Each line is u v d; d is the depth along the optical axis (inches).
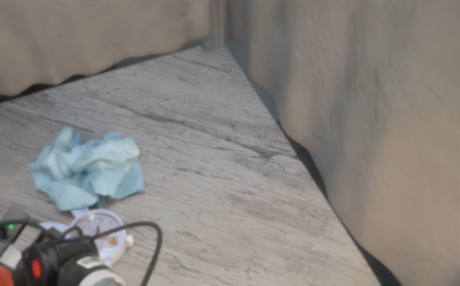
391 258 38.89
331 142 41.54
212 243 41.33
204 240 41.49
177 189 44.44
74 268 23.64
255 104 50.45
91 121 49.11
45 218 42.66
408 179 32.48
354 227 40.85
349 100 36.17
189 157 46.53
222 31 53.83
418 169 31.18
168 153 46.80
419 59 27.26
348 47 34.67
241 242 41.39
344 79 36.52
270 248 41.07
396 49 28.88
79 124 48.88
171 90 51.59
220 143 47.50
